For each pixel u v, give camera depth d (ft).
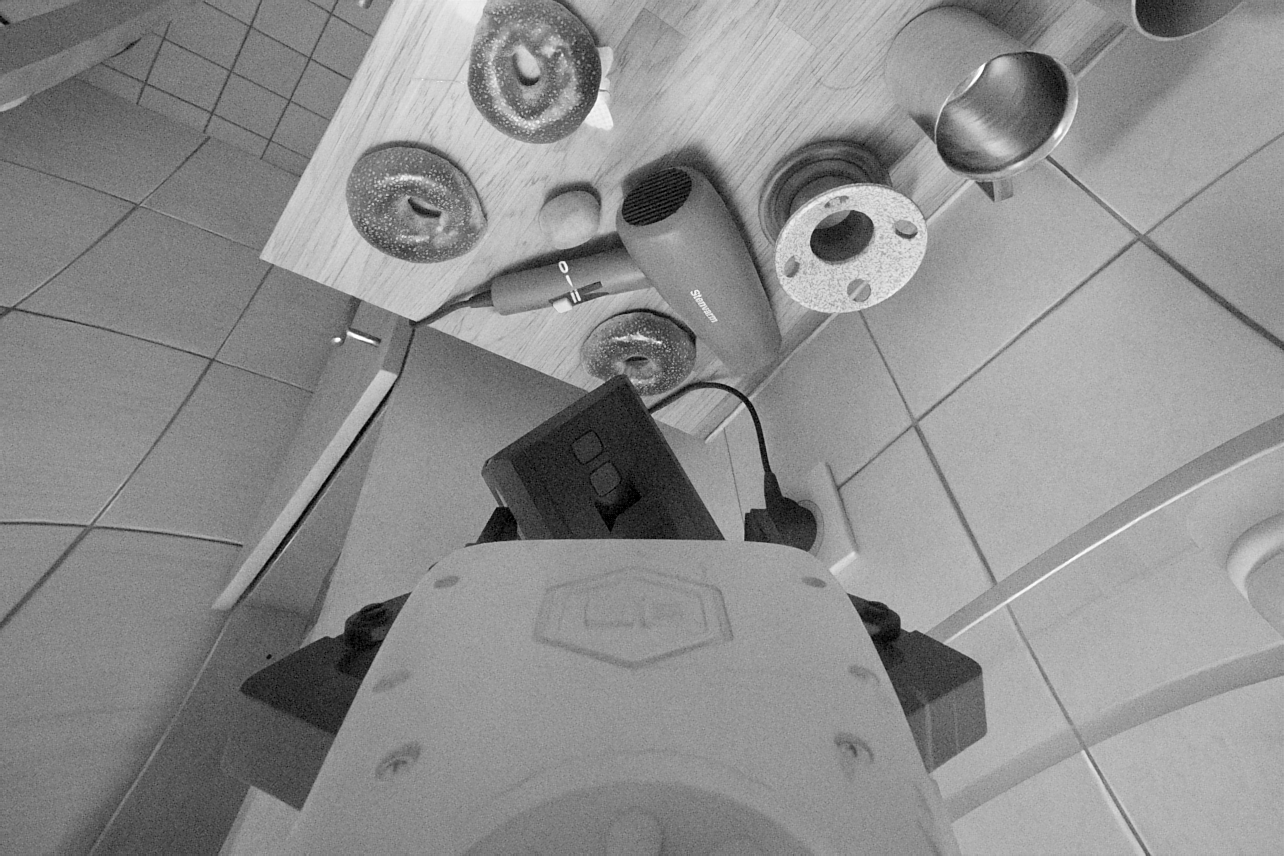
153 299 3.631
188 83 4.490
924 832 0.343
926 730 0.528
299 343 3.916
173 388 3.365
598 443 0.752
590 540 0.608
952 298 1.925
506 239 2.003
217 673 2.593
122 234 3.807
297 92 4.579
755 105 1.861
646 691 0.397
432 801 0.337
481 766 0.350
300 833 0.347
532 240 2.014
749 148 1.928
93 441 3.068
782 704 0.396
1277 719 1.164
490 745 0.361
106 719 2.604
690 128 1.876
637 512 0.676
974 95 1.870
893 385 1.959
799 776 0.350
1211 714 1.204
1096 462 1.444
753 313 1.968
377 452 2.021
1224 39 1.653
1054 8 1.809
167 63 4.418
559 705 0.385
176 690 2.698
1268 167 1.455
